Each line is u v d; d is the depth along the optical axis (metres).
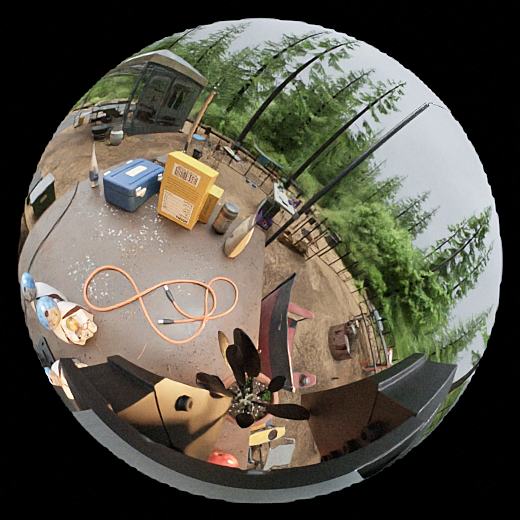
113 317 0.162
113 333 0.147
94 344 0.106
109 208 0.235
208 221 0.487
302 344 1.708
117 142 1.121
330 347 2.036
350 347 2.203
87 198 0.179
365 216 6.481
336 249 7.116
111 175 0.193
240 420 0.057
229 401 0.067
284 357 0.475
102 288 0.167
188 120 4.827
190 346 0.241
